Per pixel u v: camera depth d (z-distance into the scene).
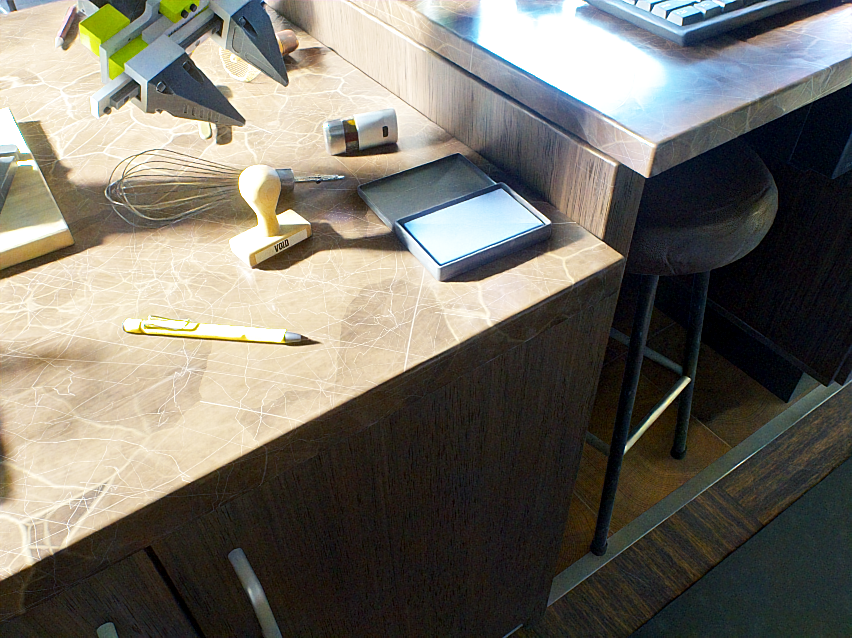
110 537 0.416
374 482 0.568
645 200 0.854
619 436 1.072
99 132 0.735
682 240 0.817
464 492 0.673
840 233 1.213
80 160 0.696
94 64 0.852
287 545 0.548
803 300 1.330
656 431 1.426
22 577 0.394
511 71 0.604
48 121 0.754
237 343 0.512
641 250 0.821
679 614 1.158
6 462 0.443
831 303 1.283
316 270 0.569
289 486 0.504
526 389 0.624
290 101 0.773
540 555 0.906
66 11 0.949
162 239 0.602
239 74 0.823
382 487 0.580
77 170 0.683
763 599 1.172
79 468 0.439
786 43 0.618
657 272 0.835
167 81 0.526
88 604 0.454
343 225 0.611
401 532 0.646
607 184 0.560
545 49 0.621
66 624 0.453
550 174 0.615
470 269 0.563
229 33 0.579
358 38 0.804
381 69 0.789
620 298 1.707
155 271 0.572
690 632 1.137
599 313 0.620
